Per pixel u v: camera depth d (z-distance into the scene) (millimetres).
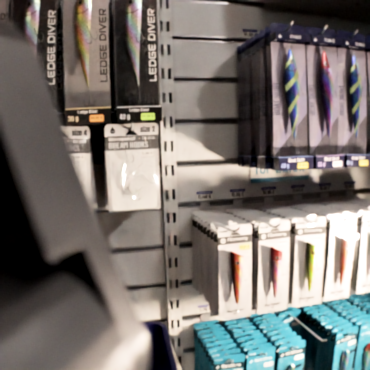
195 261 810
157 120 585
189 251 832
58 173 85
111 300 86
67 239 80
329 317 839
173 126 774
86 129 583
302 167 656
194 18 767
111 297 86
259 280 673
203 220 732
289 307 905
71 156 92
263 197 866
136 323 91
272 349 721
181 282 849
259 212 778
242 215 743
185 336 859
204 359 780
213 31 779
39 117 85
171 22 744
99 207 777
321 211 736
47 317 68
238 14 786
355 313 832
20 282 73
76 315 74
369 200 861
